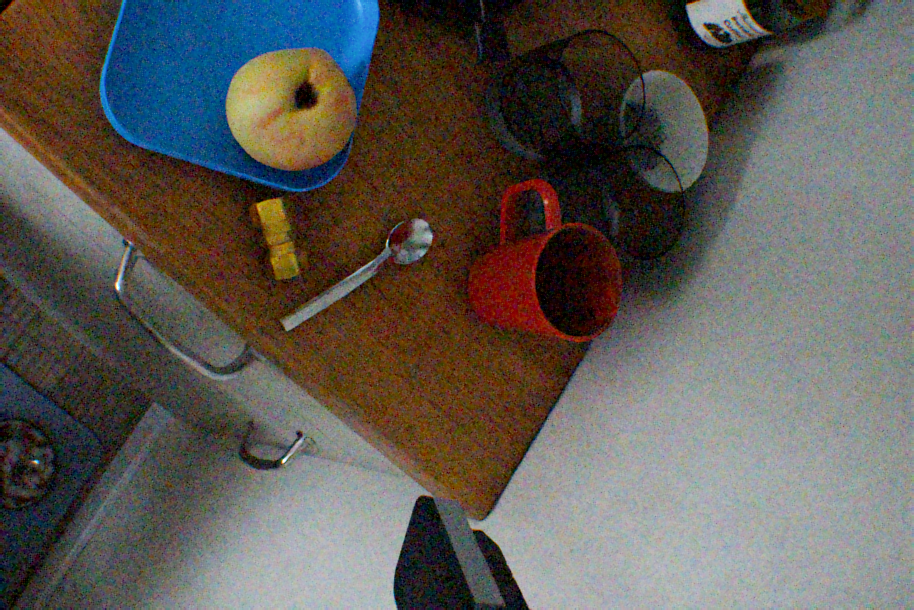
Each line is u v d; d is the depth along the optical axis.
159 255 0.666
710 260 0.815
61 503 1.472
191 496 1.245
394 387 0.753
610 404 0.784
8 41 0.606
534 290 0.705
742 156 0.880
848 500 0.562
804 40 0.933
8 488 1.417
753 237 0.793
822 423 0.616
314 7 0.722
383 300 0.750
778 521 0.590
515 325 0.751
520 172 0.819
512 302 0.731
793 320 0.698
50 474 1.432
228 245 0.687
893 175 0.717
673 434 0.710
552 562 0.709
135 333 1.069
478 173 0.798
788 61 0.929
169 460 1.385
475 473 0.789
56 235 0.903
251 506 1.107
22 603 1.400
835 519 0.560
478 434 0.792
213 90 0.680
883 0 0.878
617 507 0.701
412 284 0.764
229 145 0.686
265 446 1.186
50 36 0.621
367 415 0.741
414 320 0.764
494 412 0.800
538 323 0.718
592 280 0.767
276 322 0.705
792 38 0.951
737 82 0.966
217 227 0.683
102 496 1.444
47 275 1.095
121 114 0.645
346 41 0.735
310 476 1.055
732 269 0.786
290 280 0.711
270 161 0.660
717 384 0.712
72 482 1.484
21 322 1.452
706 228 0.848
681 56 0.923
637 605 0.625
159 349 1.064
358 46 0.734
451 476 0.777
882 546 0.523
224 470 1.225
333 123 0.648
